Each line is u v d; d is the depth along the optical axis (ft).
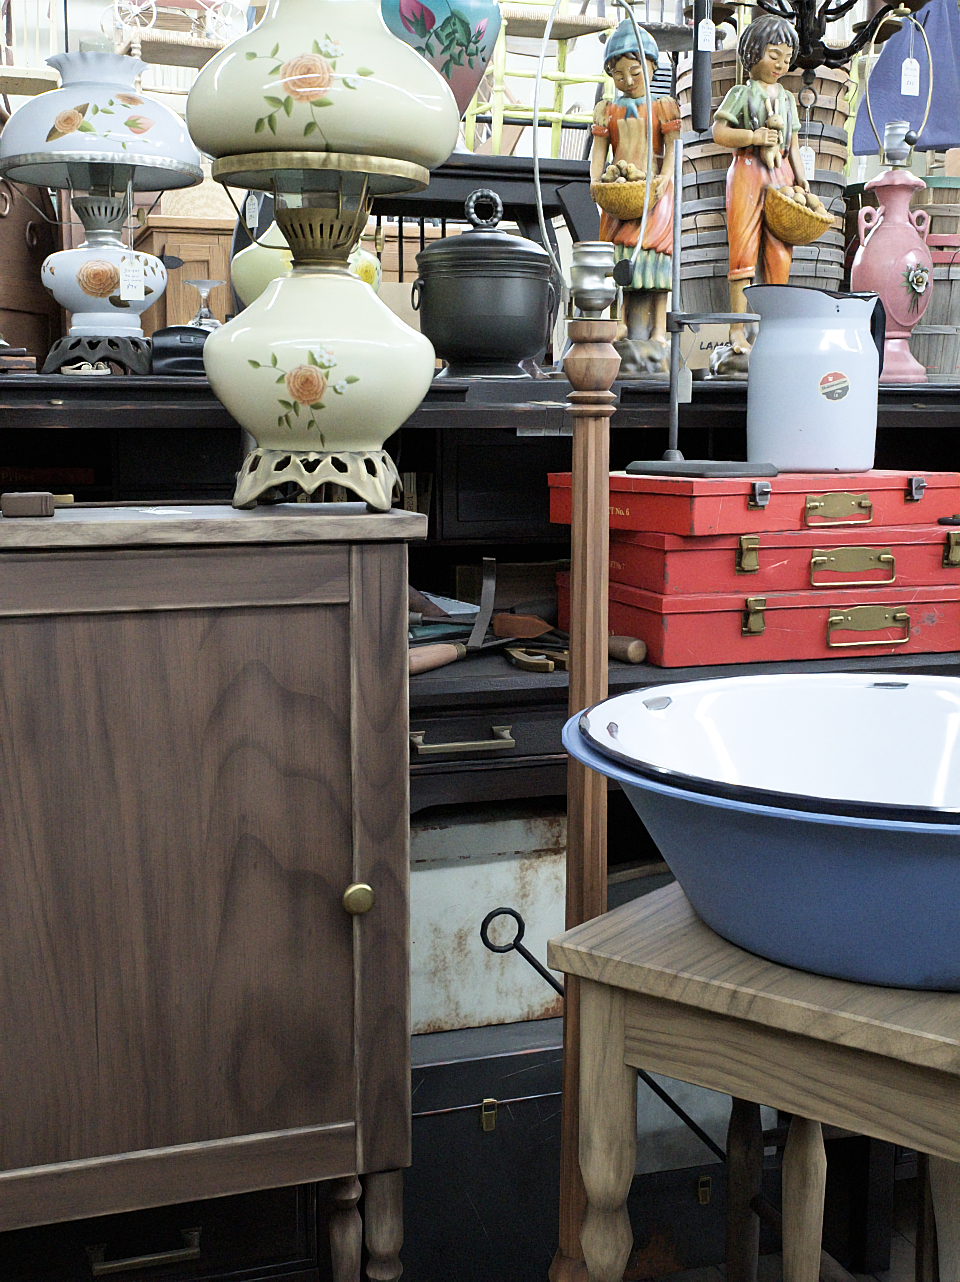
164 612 4.038
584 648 4.119
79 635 3.976
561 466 6.881
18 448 6.791
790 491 5.450
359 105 3.915
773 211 7.045
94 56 6.350
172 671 4.066
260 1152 4.302
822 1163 4.098
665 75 29.924
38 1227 4.950
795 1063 2.970
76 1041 4.115
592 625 4.116
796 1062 2.969
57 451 6.846
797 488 5.470
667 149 6.914
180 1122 4.239
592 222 8.012
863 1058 2.881
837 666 5.546
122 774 4.059
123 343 6.490
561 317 19.238
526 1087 5.446
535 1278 5.569
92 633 3.986
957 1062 2.692
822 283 13.288
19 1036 4.064
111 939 4.109
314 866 4.265
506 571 6.878
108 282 6.404
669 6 29.379
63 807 4.021
